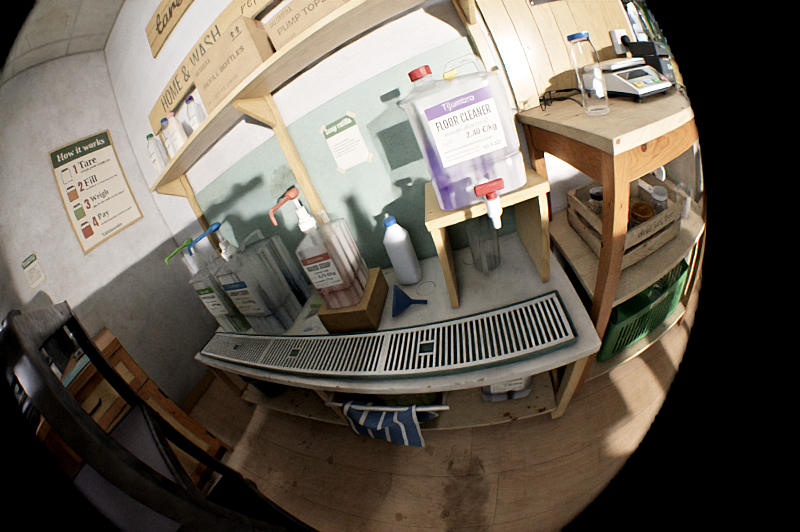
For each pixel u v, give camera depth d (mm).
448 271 590
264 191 1052
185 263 1608
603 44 344
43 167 691
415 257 815
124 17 897
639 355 296
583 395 404
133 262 1233
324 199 968
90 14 662
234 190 1112
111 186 1169
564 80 485
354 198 923
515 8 454
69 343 304
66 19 483
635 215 308
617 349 362
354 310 704
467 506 343
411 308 729
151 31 875
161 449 281
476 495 363
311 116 839
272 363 767
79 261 880
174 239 1573
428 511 386
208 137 880
